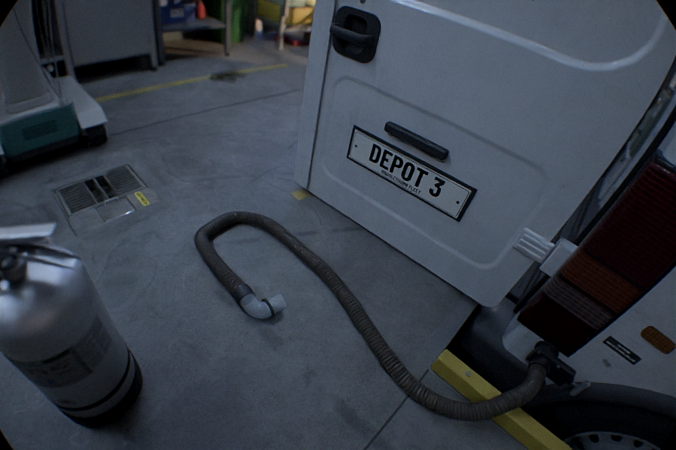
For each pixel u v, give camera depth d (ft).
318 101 3.519
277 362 2.686
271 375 2.600
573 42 2.014
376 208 3.752
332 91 3.403
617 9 1.751
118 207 3.605
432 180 3.134
